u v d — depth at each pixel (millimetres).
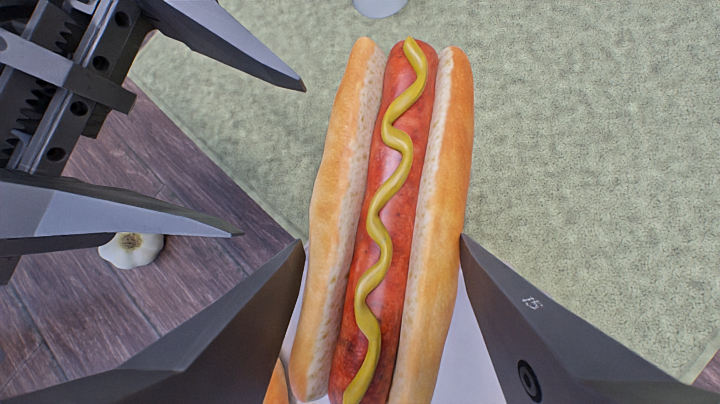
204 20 93
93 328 277
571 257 204
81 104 107
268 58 97
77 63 101
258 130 277
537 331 56
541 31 240
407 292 93
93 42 102
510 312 65
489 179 225
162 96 309
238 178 271
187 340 61
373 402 84
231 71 297
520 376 64
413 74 101
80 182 112
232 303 72
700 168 199
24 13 96
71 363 274
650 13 225
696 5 219
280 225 258
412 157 94
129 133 314
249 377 74
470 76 108
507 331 68
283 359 227
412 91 96
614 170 209
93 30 102
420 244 91
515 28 245
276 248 255
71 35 109
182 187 287
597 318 194
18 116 94
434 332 89
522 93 233
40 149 99
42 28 91
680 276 190
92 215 88
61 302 290
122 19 110
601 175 210
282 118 274
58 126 100
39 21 90
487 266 78
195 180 285
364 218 99
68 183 104
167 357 57
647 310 190
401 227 95
